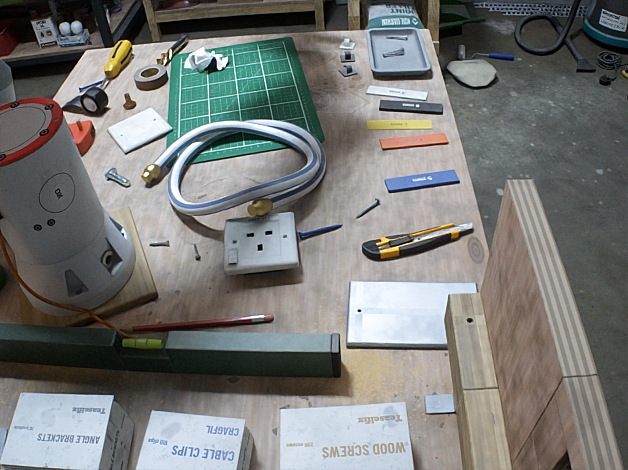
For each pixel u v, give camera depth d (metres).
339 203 0.737
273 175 0.785
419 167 0.780
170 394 0.553
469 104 2.288
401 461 0.438
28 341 0.547
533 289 0.291
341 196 0.746
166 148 0.841
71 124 0.873
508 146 2.080
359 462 0.440
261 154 0.820
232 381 0.562
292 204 0.741
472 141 2.111
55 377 0.571
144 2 2.721
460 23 2.697
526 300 0.304
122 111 0.932
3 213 0.520
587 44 2.644
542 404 0.273
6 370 0.578
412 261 0.661
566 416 0.238
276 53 1.031
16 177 0.492
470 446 0.336
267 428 0.523
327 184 0.765
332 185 0.763
